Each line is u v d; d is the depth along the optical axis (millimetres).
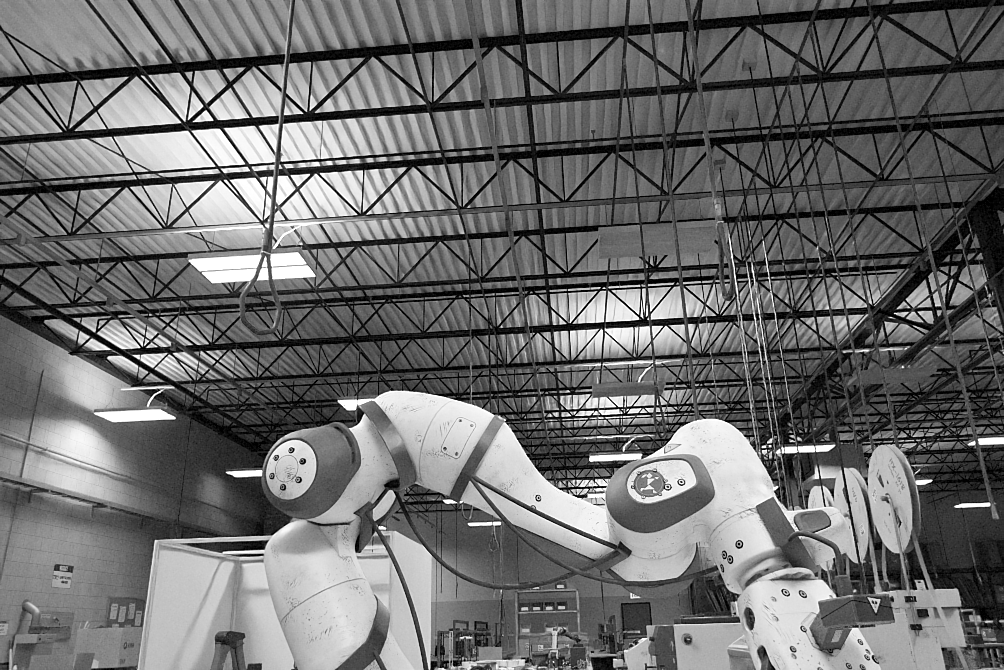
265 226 8289
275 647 4775
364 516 936
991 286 9249
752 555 740
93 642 5499
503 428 914
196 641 4394
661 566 824
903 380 12643
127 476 14429
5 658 11262
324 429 912
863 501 4807
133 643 5655
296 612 883
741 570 754
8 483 11517
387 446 892
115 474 14220
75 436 13134
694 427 857
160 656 4011
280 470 880
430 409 912
